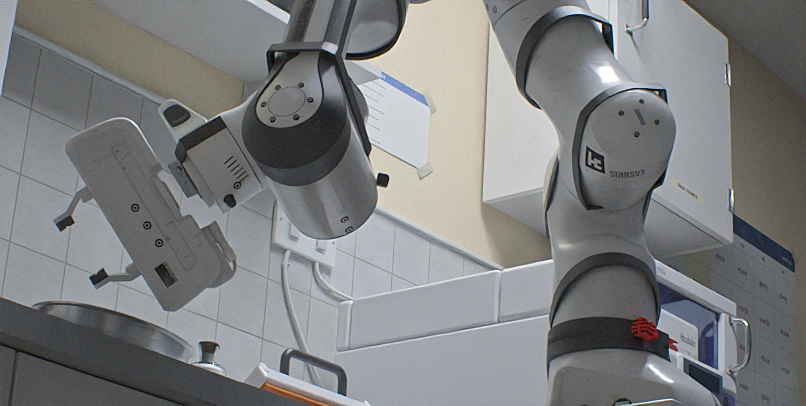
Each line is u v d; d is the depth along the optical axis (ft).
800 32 13.100
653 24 9.914
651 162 5.218
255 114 4.641
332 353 8.439
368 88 9.162
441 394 7.601
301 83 4.656
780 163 13.576
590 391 5.060
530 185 9.562
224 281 5.113
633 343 5.124
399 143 9.293
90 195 4.996
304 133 4.575
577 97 5.375
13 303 4.364
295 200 4.782
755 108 13.378
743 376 12.242
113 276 5.029
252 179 5.008
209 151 4.961
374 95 9.194
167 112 5.140
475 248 9.706
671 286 9.316
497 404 7.360
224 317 7.852
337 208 4.833
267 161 4.624
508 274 7.574
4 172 6.929
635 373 5.009
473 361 7.539
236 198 5.032
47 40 7.236
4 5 6.637
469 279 7.724
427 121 9.556
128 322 4.826
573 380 5.106
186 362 5.112
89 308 4.748
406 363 7.812
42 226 7.045
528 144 9.679
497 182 9.743
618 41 9.502
